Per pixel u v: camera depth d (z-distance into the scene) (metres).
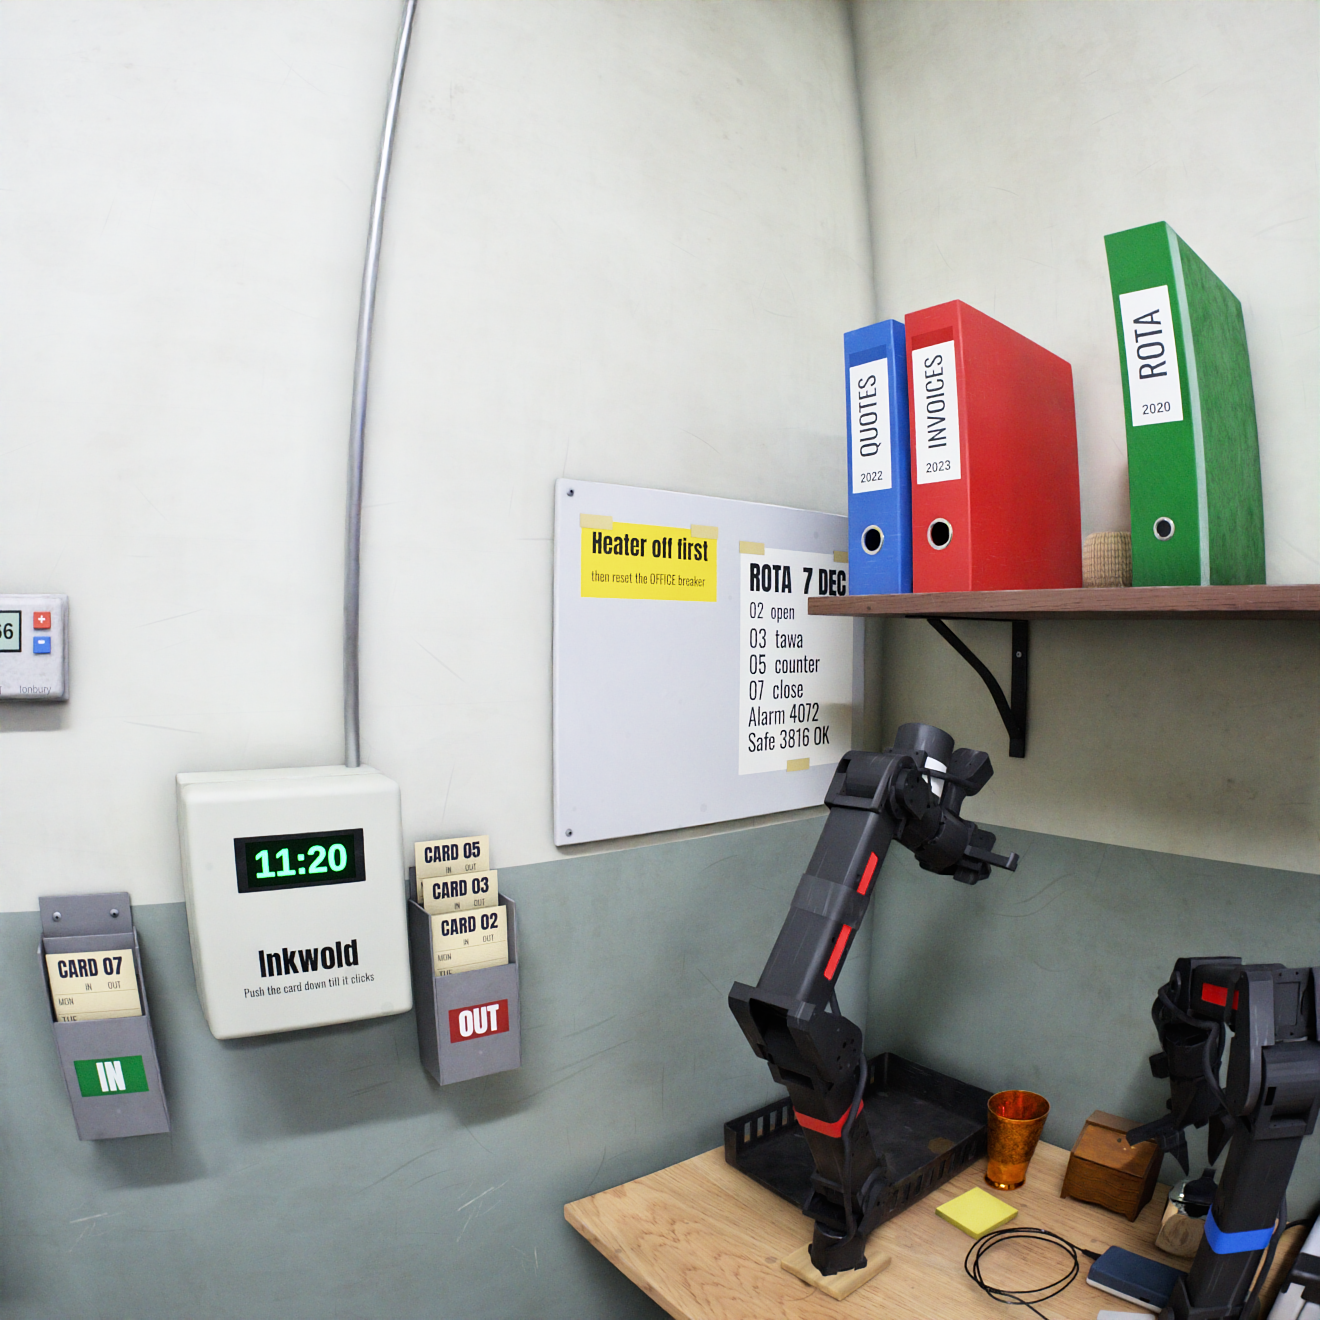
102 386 0.685
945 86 1.156
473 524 0.927
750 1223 0.917
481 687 0.938
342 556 0.842
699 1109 1.135
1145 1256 0.739
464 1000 0.856
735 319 1.140
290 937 0.696
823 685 1.227
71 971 0.629
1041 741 1.098
